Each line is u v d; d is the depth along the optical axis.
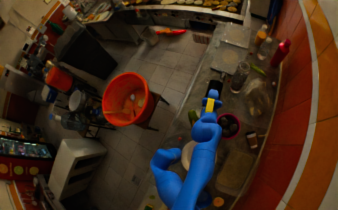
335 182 0.095
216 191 0.724
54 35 3.075
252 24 1.947
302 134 0.352
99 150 1.849
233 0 1.097
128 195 1.722
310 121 0.322
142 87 1.609
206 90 0.934
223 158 0.778
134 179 1.777
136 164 1.836
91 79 2.633
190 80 1.971
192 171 0.299
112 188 1.820
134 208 1.634
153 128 1.763
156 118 1.952
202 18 1.256
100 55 1.992
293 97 0.524
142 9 1.421
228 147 0.789
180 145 0.878
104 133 2.141
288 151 0.411
